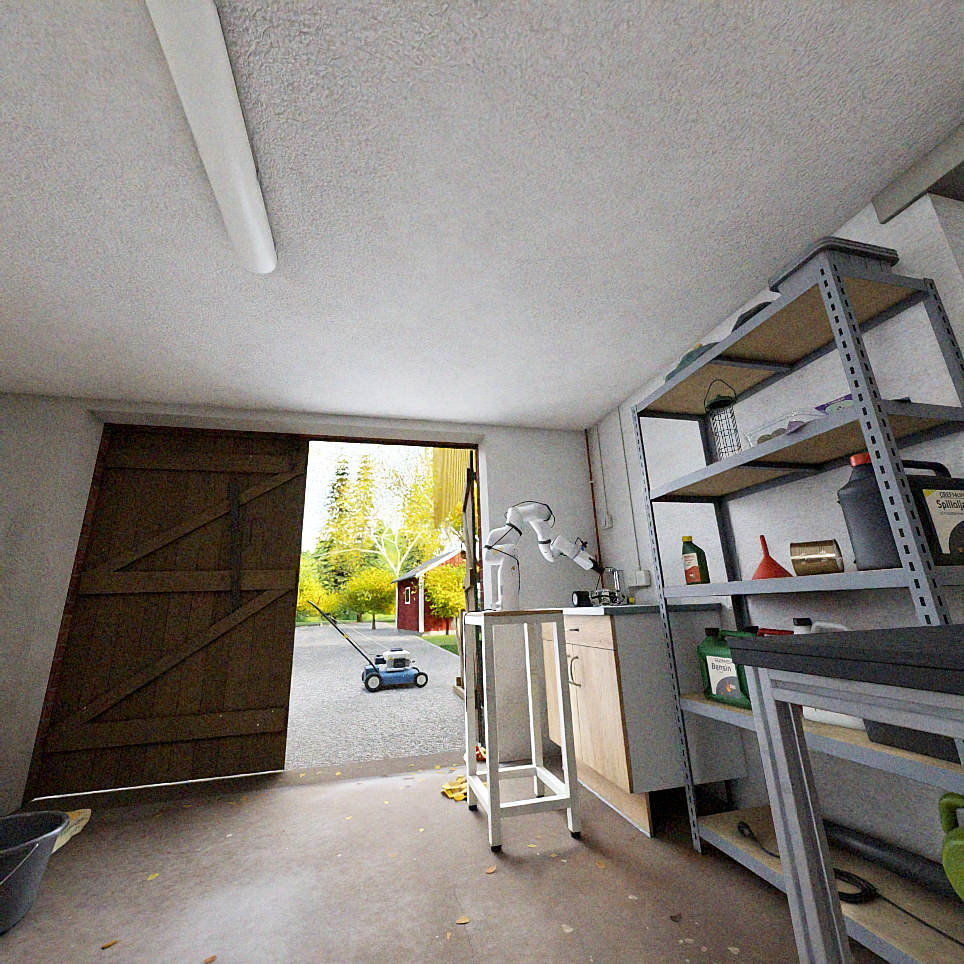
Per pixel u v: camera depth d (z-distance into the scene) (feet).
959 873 3.491
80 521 8.397
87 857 5.564
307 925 4.213
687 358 6.151
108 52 3.335
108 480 8.985
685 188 4.601
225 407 9.061
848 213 4.972
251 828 6.170
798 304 4.506
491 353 7.472
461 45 3.367
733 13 3.238
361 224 4.893
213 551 9.083
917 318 4.395
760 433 6.113
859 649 1.551
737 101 3.812
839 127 4.054
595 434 10.576
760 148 4.218
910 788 4.314
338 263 5.429
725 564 6.463
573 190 4.579
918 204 4.421
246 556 9.204
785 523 5.701
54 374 7.640
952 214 4.350
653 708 6.033
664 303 6.369
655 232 5.137
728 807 6.294
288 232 4.963
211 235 4.967
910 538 3.277
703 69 3.574
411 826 6.066
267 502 9.599
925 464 3.942
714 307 6.495
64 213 4.636
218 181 4.002
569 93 3.708
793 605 5.555
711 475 5.208
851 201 4.822
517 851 5.356
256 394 8.579
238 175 3.961
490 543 7.311
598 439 10.382
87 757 7.716
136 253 5.175
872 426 3.551
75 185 4.343
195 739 8.148
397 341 7.046
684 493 6.482
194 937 4.107
